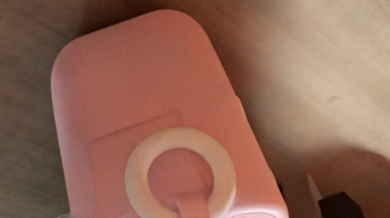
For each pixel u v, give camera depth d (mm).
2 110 130
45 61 124
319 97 159
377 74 159
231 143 88
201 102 93
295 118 162
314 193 110
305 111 161
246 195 82
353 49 149
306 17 137
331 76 154
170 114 91
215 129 90
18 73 124
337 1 136
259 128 161
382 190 205
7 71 123
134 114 94
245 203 81
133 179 78
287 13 134
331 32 142
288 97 155
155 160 86
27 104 131
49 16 117
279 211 85
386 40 150
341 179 192
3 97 128
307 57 146
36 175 149
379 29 146
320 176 187
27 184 150
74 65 105
